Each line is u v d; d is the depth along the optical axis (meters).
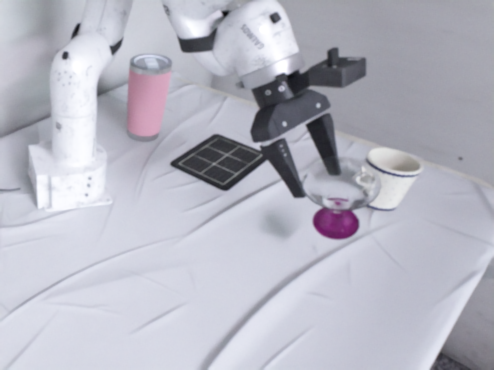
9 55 0.981
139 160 0.964
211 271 0.705
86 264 0.726
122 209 0.834
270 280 0.686
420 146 1.216
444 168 0.908
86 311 0.651
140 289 0.681
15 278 0.707
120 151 0.995
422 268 0.689
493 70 1.049
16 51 0.989
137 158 0.970
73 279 0.701
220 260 0.723
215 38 0.623
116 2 0.758
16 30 0.965
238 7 0.592
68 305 0.660
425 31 1.115
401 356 0.567
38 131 1.059
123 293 0.675
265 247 0.743
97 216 0.821
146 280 0.694
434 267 0.687
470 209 0.793
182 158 0.959
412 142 1.226
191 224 0.795
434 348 0.571
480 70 1.066
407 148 1.241
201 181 0.896
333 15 1.251
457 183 0.861
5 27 0.943
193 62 1.483
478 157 1.132
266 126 0.584
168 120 1.102
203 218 0.806
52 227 0.800
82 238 0.775
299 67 0.577
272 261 0.718
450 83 1.117
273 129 0.582
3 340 0.617
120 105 1.167
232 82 1.559
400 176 0.751
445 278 0.665
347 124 1.333
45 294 0.678
